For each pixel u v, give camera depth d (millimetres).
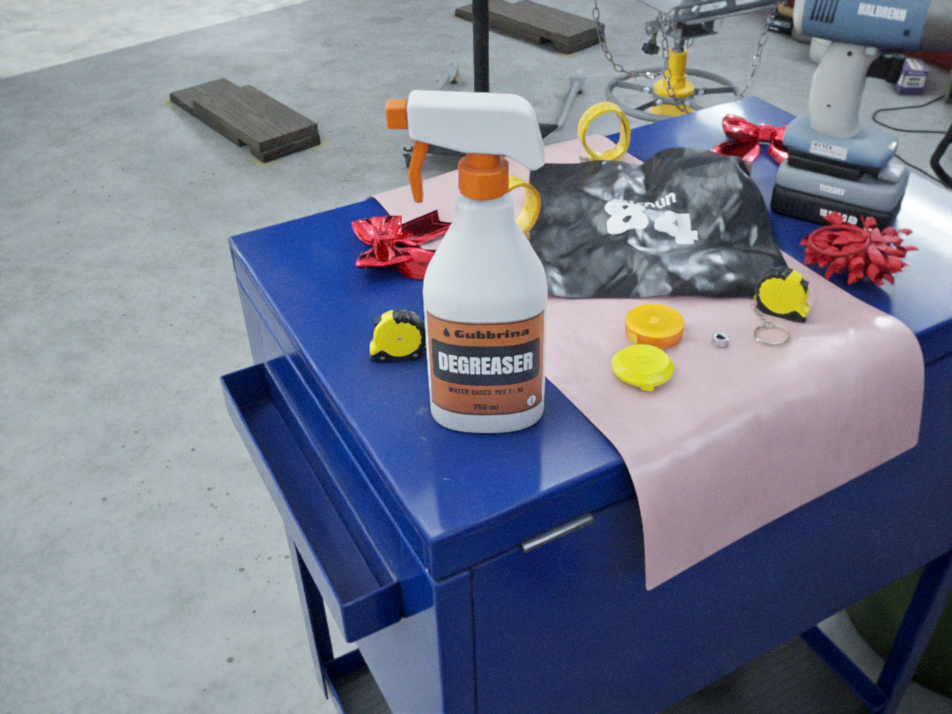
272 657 1661
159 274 2670
